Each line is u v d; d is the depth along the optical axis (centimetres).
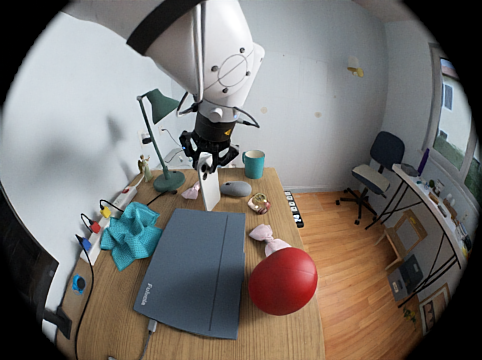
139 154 69.5
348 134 117.1
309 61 81.3
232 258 28.5
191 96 103.7
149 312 16.2
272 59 84.4
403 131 71.2
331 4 34.0
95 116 34.0
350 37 54.5
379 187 87.8
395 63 44.2
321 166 141.6
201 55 6.1
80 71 17.8
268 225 37.4
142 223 36.2
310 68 85.1
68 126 21.8
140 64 52.0
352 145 123.9
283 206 44.3
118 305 16.2
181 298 20.3
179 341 13.4
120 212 39.4
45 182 14.4
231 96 18.0
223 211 43.3
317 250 98.9
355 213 125.9
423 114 36.9
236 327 16.0
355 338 27.9
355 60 60.7
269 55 82.5
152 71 66.0
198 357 11.0
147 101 69.8
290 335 14.5
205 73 8.1
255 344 13.9
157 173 63.3
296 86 96.6
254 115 114.1
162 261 26.8
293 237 34.4
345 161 136.2
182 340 13.7
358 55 64.5
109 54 27.6
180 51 5.6
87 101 27.5
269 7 52.3
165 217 40.9
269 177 58.2
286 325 16.6
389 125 90.7
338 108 103.0
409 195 69.8
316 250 99.0
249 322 18.0
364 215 121.0
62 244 18.0
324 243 103.2
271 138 126.1
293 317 17.8
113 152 48.6
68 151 23.8
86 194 33.2
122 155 55.1
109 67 31.7
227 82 9.9
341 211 131.5
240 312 19.9
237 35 6.4
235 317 17.7
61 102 15.4
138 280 23.2
